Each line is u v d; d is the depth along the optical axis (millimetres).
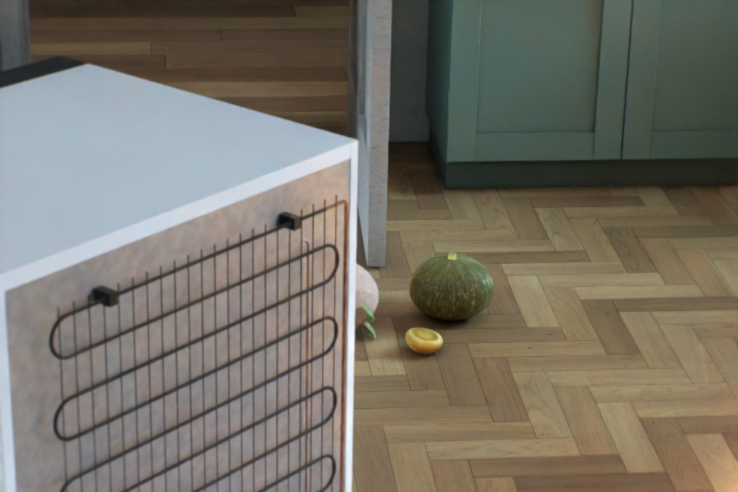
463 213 4523
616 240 4380
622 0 4478
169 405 2212
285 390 2385
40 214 2106
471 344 3828
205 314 2222
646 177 4722
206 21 6098
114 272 2079
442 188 4683
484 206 4570
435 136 4768
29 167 2250
